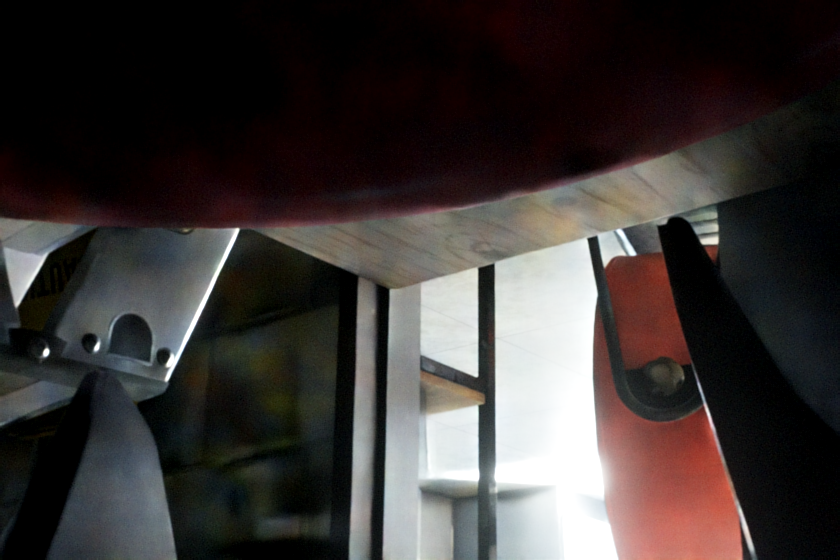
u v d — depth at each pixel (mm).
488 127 100
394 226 349
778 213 394
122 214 106
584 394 3689
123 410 150
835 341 373
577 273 2839
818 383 372
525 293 2955
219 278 2016
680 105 91
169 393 2010
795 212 391
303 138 105
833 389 369
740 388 115
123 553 142
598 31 96
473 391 2388
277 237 356
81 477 138
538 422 3969
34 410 1071
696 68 90
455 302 3013
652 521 2097
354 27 106
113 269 951
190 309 988
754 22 86
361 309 1817
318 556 1730
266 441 1851
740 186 324
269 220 106
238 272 1993
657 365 2055
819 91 281
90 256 955
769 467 108
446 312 3076
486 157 100
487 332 2452
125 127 106
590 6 96
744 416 113
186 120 106
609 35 95
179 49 108
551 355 3367
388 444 1780
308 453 1795
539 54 99
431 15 104
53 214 105
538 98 98
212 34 108
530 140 98
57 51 106
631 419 2093
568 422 3965
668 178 320
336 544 1711
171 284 982
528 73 99
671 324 2133
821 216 386
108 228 965
